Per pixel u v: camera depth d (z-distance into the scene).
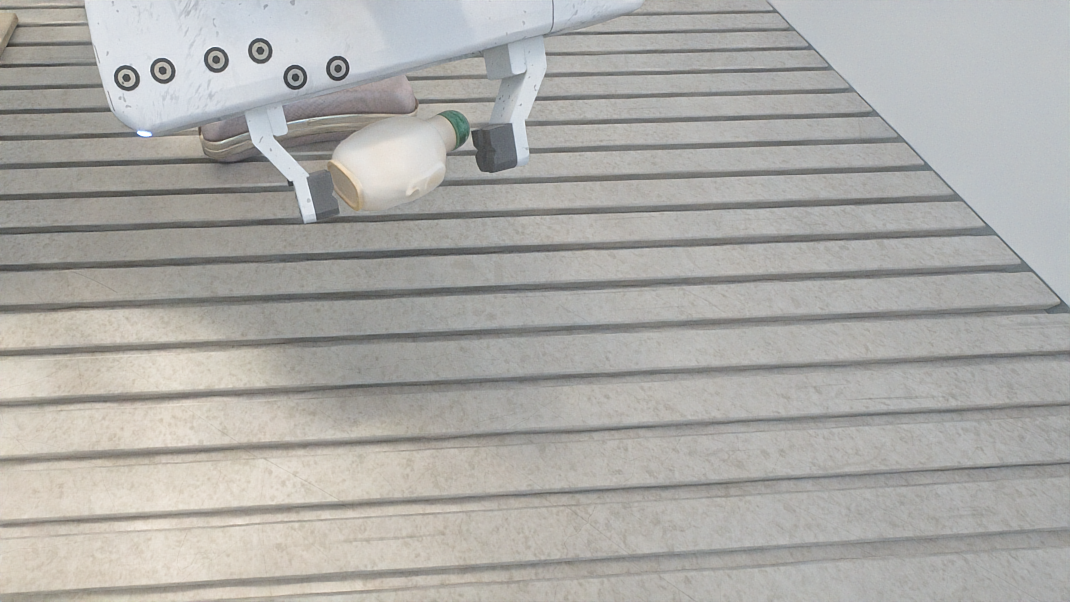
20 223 0.422
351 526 0.301
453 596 0.282
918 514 0.308
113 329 0.370
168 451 0.330
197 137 0.482
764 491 0.325
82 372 0.351
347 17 0.169
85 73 0.533
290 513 0.315
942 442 0.332
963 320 0.383
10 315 0.375
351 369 0.355
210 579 0.285
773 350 0.367
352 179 0.189
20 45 0.566
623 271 0.403
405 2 0.170
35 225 0.422
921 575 0.290
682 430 0.346
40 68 0.536
